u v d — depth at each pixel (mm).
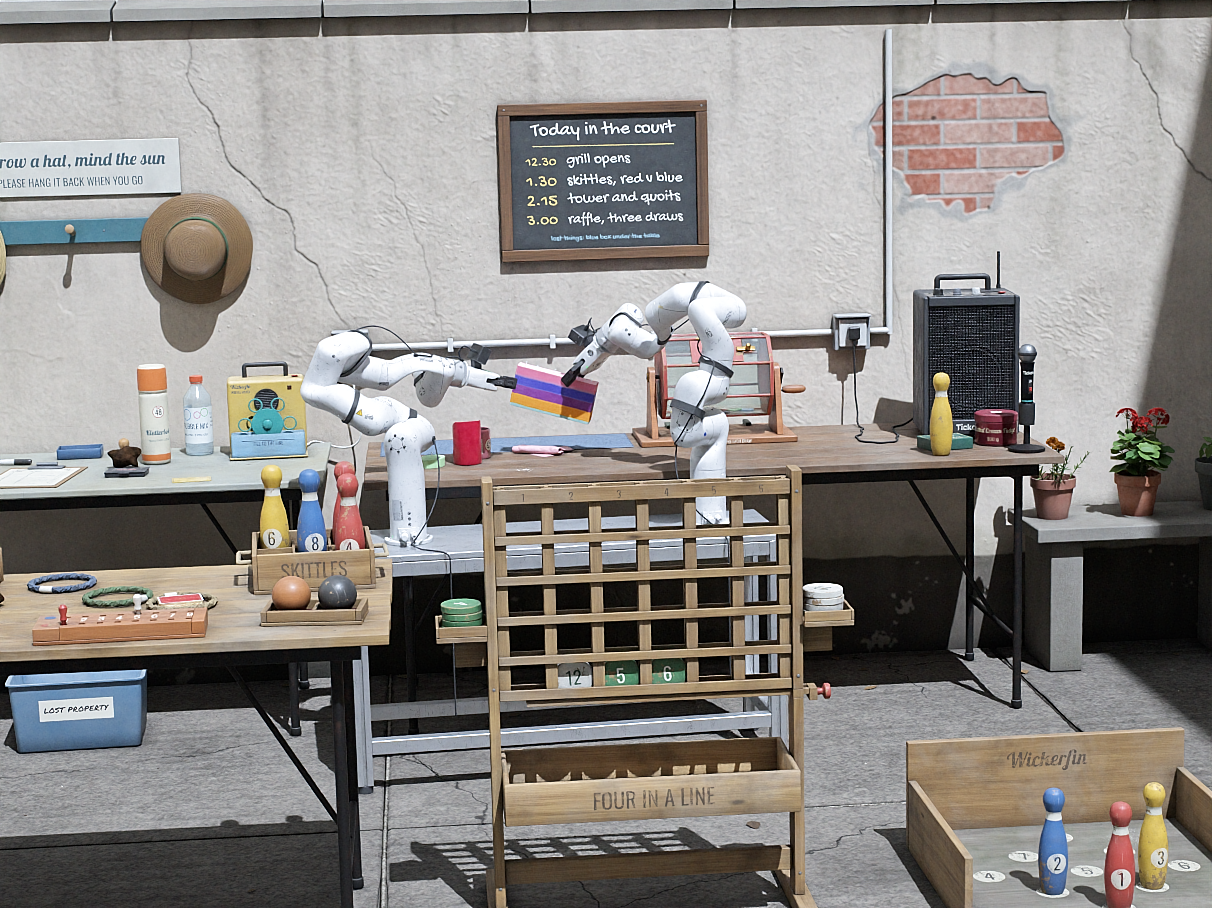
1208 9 6594
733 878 4900
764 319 6629
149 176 6388
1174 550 6866
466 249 6514
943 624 6838
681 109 6480
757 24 6481
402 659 6702
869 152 6574
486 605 4512
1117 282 6708
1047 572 6522
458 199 6487
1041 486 6535
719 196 6555
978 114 6584
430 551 5504
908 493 6759
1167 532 6466
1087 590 6862
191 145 6392
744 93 6511
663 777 4514
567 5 6393
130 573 4774
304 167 6432
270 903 4816
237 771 5766
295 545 4778
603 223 6525
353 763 4838
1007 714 6119
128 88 6350
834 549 6767
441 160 6464
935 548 6795
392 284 6511
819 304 6636
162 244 6387
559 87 6460
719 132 6524
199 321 6478
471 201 6492
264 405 6276
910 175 6596
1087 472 6799
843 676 6551
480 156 6472
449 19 6399
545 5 6388
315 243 6471
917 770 5019
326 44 6379
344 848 4317
